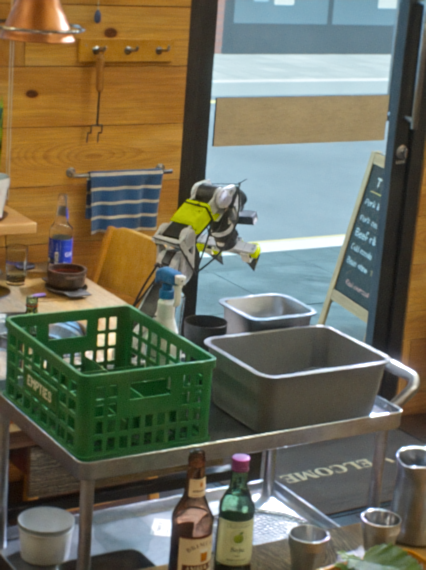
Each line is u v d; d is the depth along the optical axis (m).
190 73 4.410
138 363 2.857
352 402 2.779
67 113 4.211
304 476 4.653
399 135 4.942
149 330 2.805
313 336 2.969
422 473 2.566
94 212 4.276
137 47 4.182
